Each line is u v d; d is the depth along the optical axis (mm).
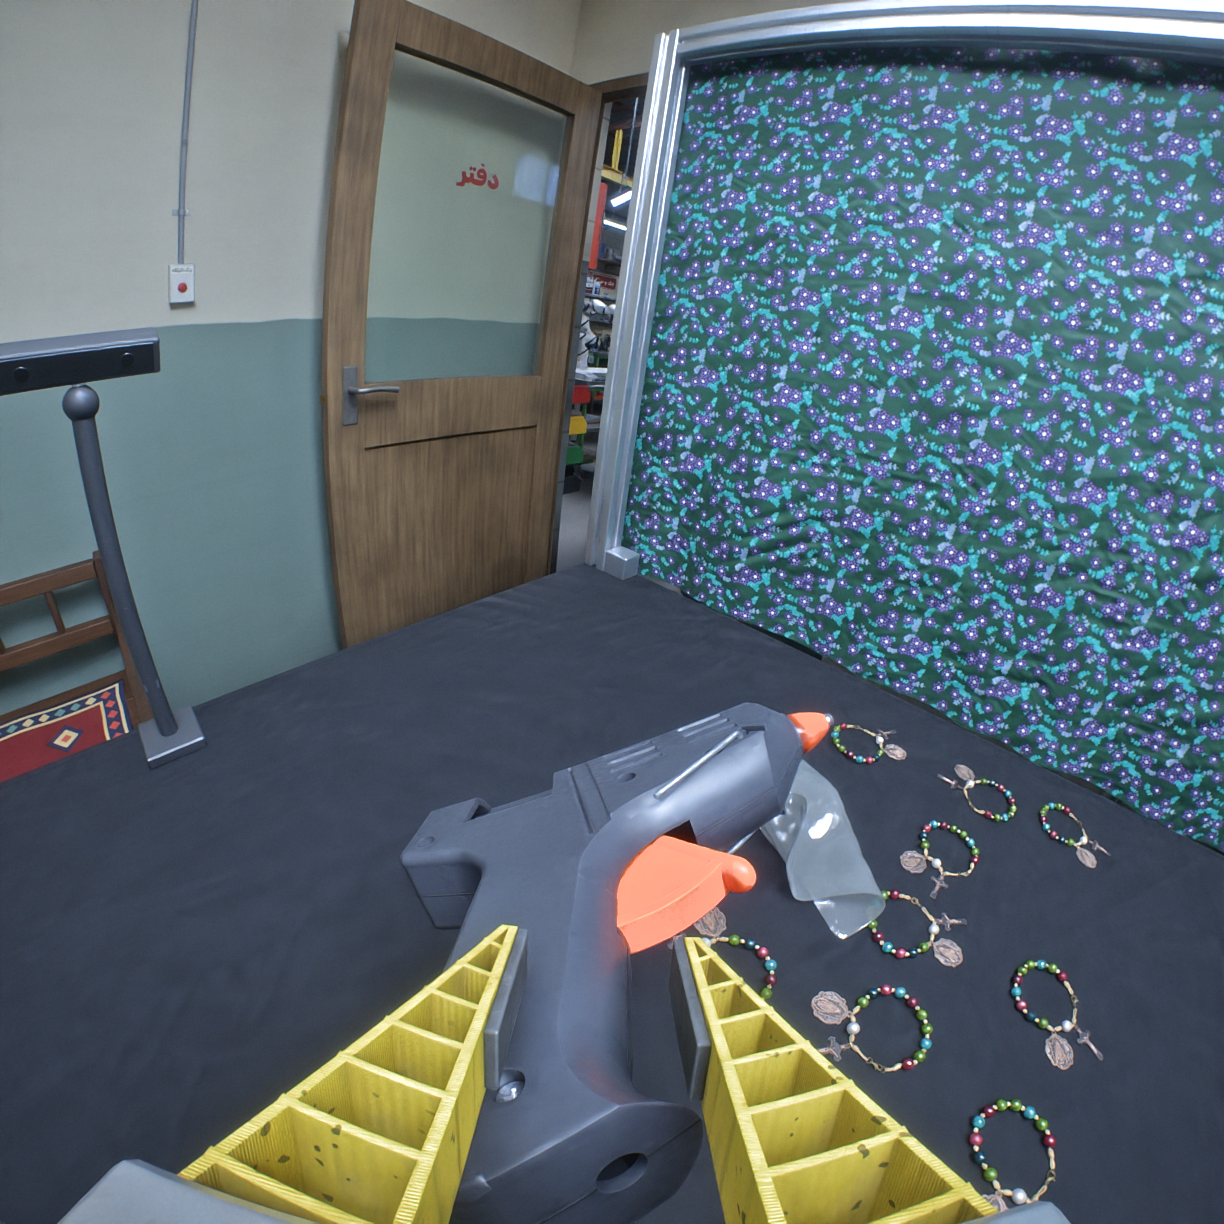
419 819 399
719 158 585
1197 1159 160
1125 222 343
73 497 865
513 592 761
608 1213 54
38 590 790
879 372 566
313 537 1455
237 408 1131
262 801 374
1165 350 358
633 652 667
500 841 148
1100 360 405
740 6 1003
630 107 5798
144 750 368
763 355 644
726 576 767
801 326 598
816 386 614
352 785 414
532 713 541
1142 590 429
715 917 357
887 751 547
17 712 783
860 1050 264
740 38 462
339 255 1031
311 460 1361
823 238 545
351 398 1220
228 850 325
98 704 874
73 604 928
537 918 107
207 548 1194
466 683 567
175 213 806
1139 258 345
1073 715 503
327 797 396
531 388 1692
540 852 137
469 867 146
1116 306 377
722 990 73
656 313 725
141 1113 158
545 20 1205
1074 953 315
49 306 684
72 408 252
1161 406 377
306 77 857
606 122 1509
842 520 653
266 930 281
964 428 520
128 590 331
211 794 364
